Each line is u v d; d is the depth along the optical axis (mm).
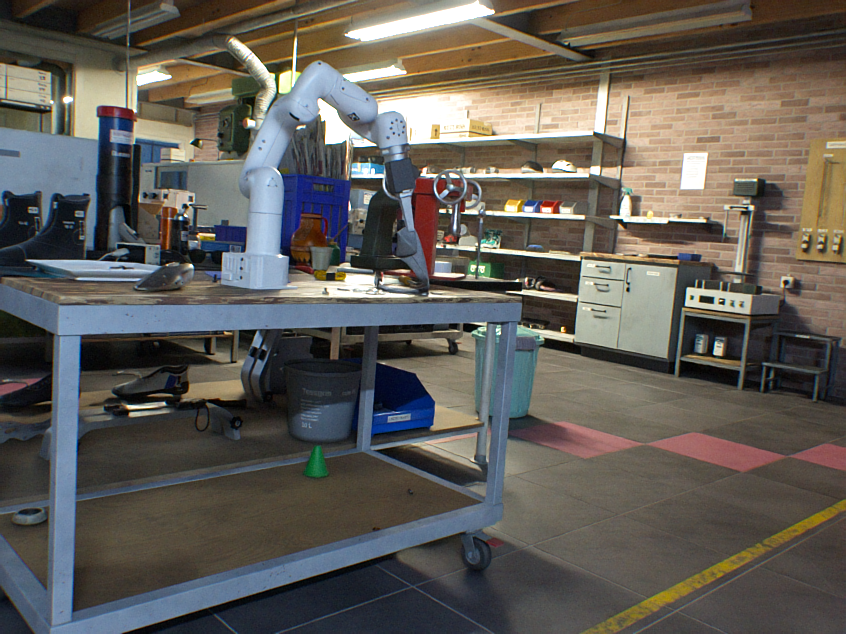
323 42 7721
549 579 2167
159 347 5443
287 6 6964
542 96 7538
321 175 3456
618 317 6293
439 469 3110
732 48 6135
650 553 2411
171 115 12634
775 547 2544
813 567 2400
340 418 2724
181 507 1985
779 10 5598
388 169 1955
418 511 2090
